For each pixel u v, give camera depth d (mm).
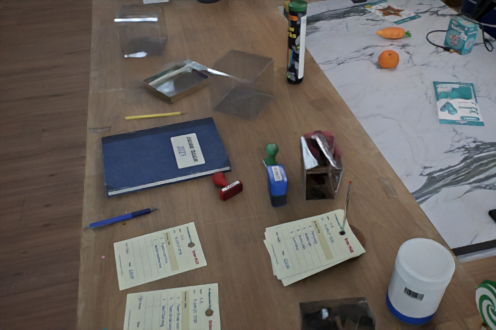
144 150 1004
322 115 1113
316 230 813
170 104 1167
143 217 876
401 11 1864
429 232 831
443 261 645
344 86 1459
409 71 1516
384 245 811
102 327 708
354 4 1938
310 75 1256
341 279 760
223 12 1585
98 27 1517
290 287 751
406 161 1180
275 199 870
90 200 915
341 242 783
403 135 1262
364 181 935
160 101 1178
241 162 990
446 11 1859
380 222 852
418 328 693
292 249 795
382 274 766
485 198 1075
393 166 1167
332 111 1125
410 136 1257
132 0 1683
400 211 871
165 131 1054
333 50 1641
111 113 1142
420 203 1068
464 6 3201
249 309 723
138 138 1037
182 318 714
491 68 1516
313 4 1950
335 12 1883
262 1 1649
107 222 860
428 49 1625
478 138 1243
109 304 738
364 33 1733
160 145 1016
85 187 944
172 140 1028
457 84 1404
